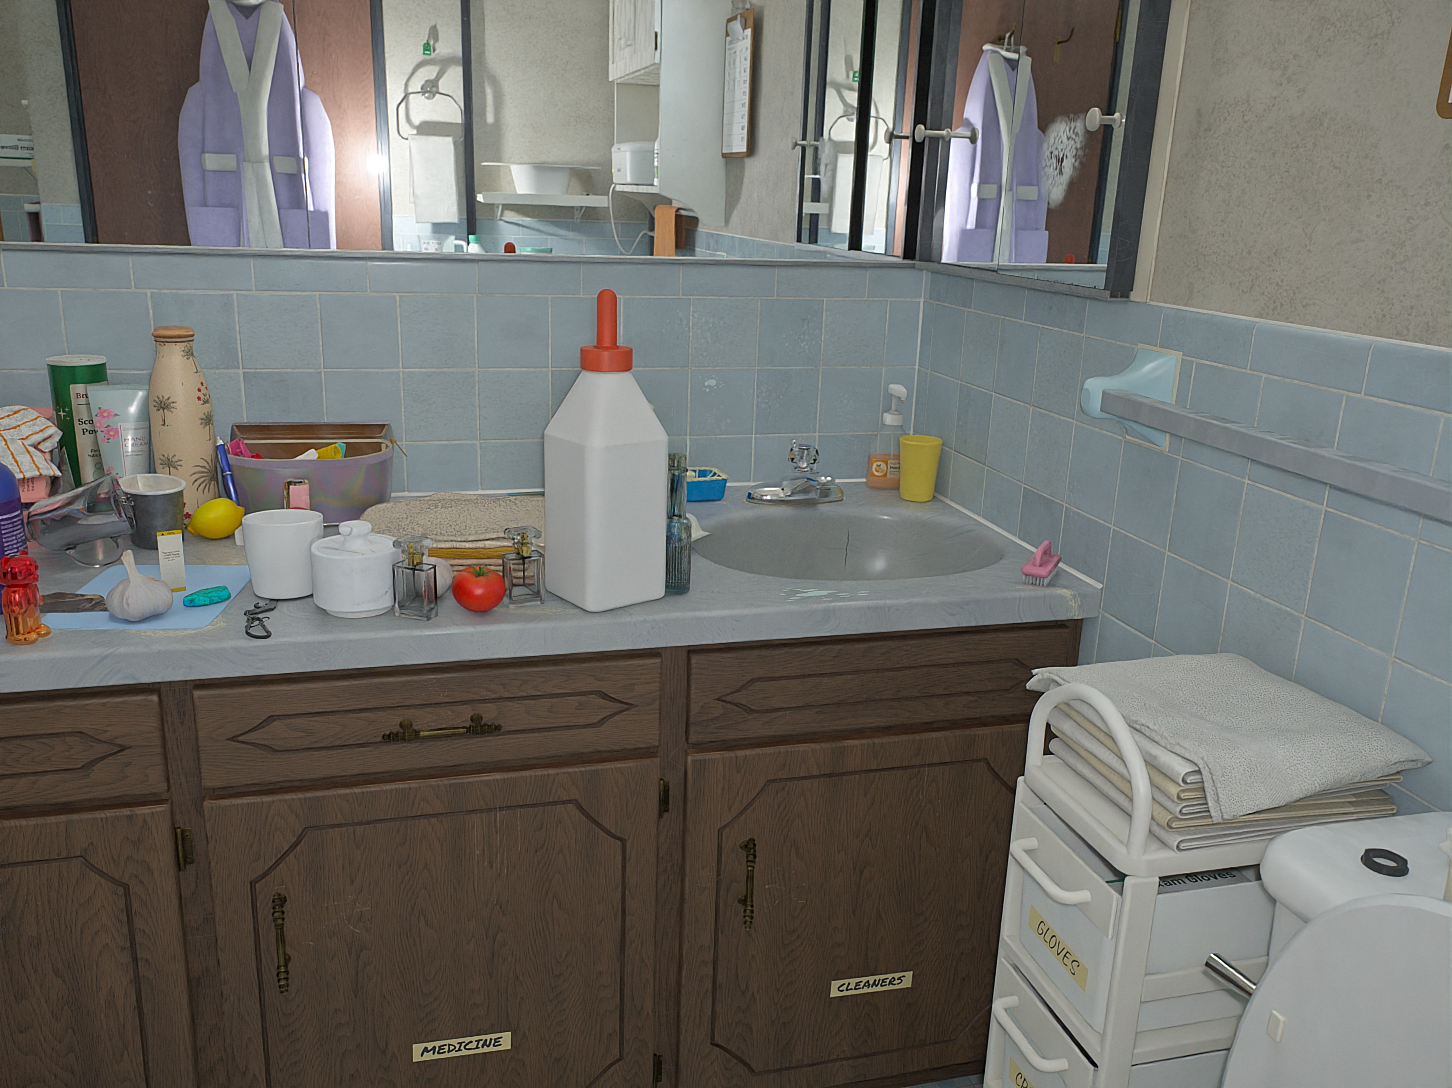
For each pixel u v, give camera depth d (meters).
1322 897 0.859
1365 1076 0.779
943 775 1.535
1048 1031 1.132
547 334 1.820
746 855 1.460
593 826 1.422
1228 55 1.255
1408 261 1.049
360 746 1.319
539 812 1.398
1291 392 1.182
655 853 1.455
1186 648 1.354
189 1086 1.378
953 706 1.510
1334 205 1.126
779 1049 1.589
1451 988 0.719
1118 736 1.011
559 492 1.361
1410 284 1.048
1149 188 1.379
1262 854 1.030
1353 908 0.790
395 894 1.379
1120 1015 1.039
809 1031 1.594
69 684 1.208
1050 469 1.612
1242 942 1.073
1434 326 1.026
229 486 1.614
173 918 1.316
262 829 1.314
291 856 1.332
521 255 1.771
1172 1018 1.080
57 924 1.284
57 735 1.231
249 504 1.628
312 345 1.736
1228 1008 1.095
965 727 1.535
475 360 1.803
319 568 1.297
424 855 1.374
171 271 1.660
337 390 1.762
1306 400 1.163
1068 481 1.570
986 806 1.567
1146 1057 1.064
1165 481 1.376
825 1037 1.604
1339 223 1.121
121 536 1.579
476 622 1.316
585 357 1.324
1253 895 1.059
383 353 1.765
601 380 1.320
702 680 1.406
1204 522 1.315
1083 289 1.463
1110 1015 1.038
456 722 1.339
